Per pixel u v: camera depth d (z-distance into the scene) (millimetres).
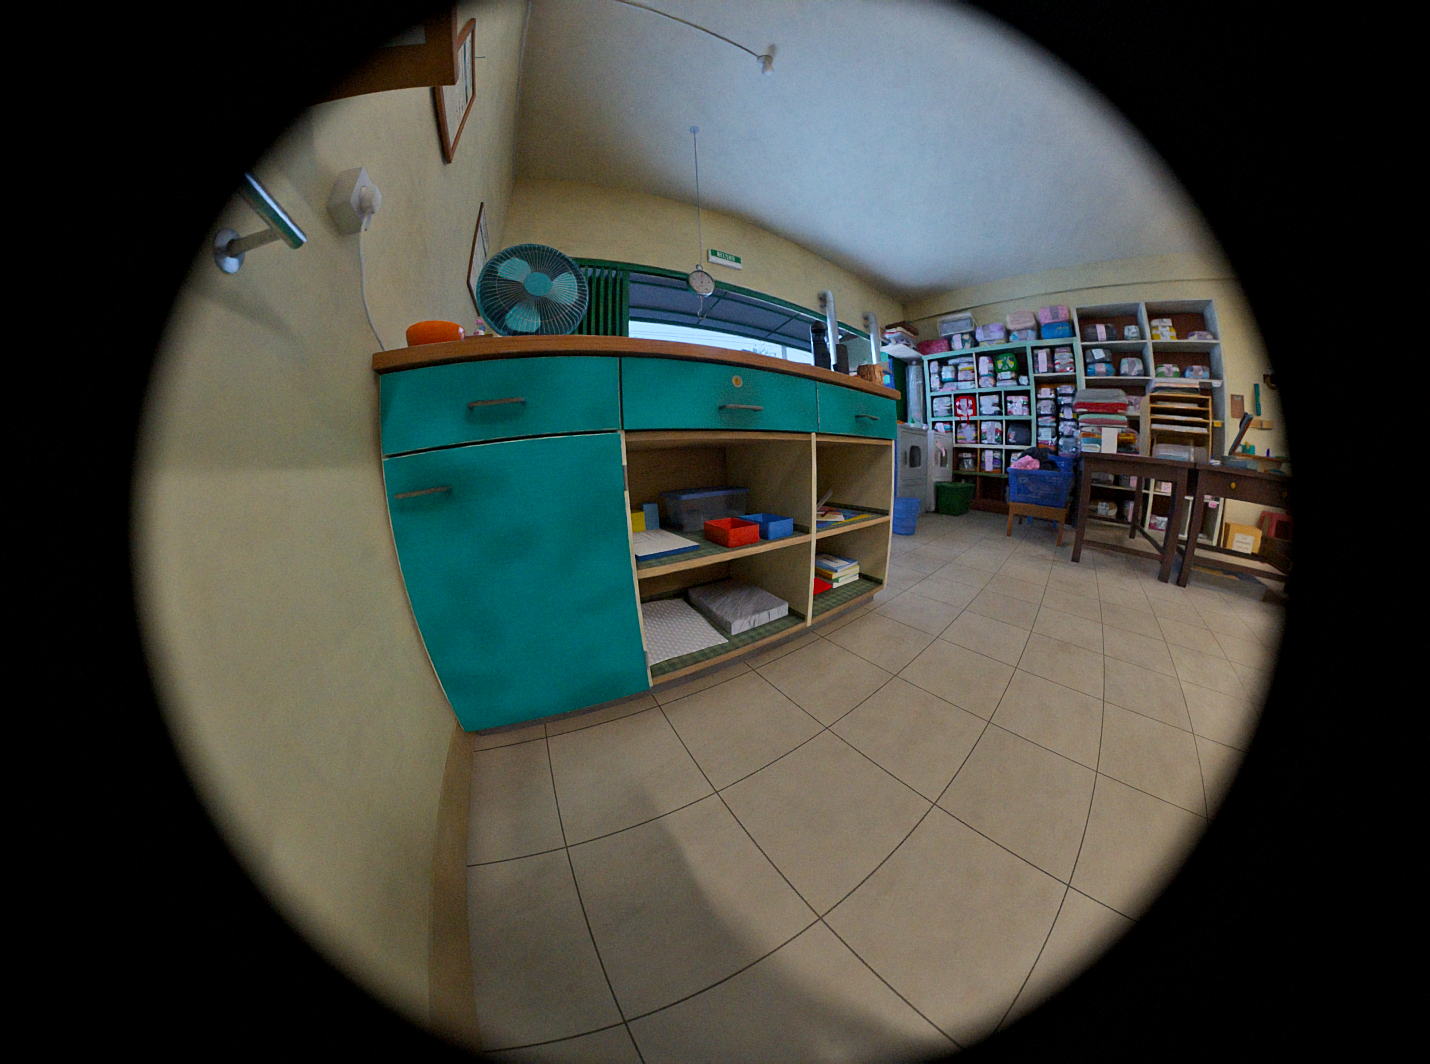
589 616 608
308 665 159
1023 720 468
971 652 780
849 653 910
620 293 1997
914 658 823
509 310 675
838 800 434
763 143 1261
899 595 1264
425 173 284
